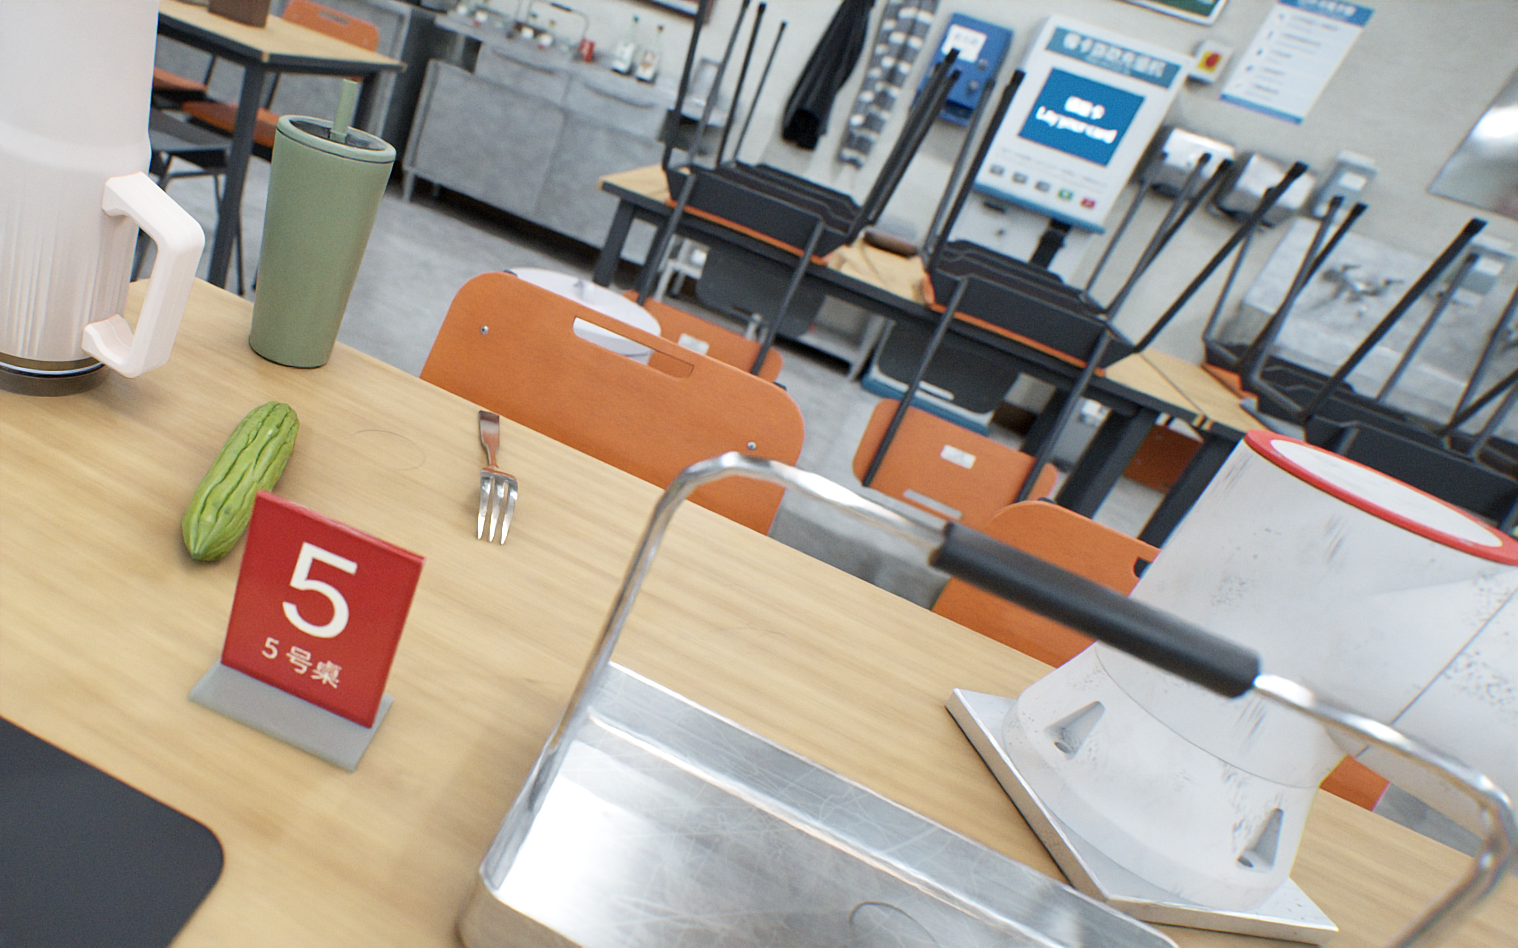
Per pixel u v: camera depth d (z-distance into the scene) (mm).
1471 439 2220
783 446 877
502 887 374
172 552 502
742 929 391
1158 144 3755
